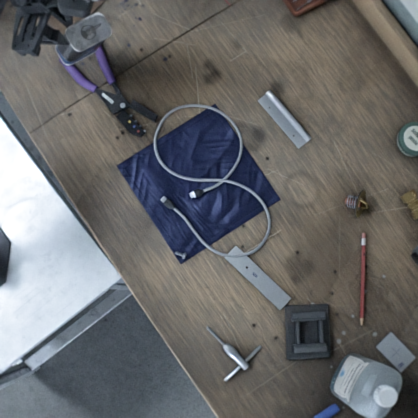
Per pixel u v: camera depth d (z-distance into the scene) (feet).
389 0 4.066
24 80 4.290
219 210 4.184
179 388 6.946
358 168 4.219
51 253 4.558
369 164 4.222
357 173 4.216
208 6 4.347
